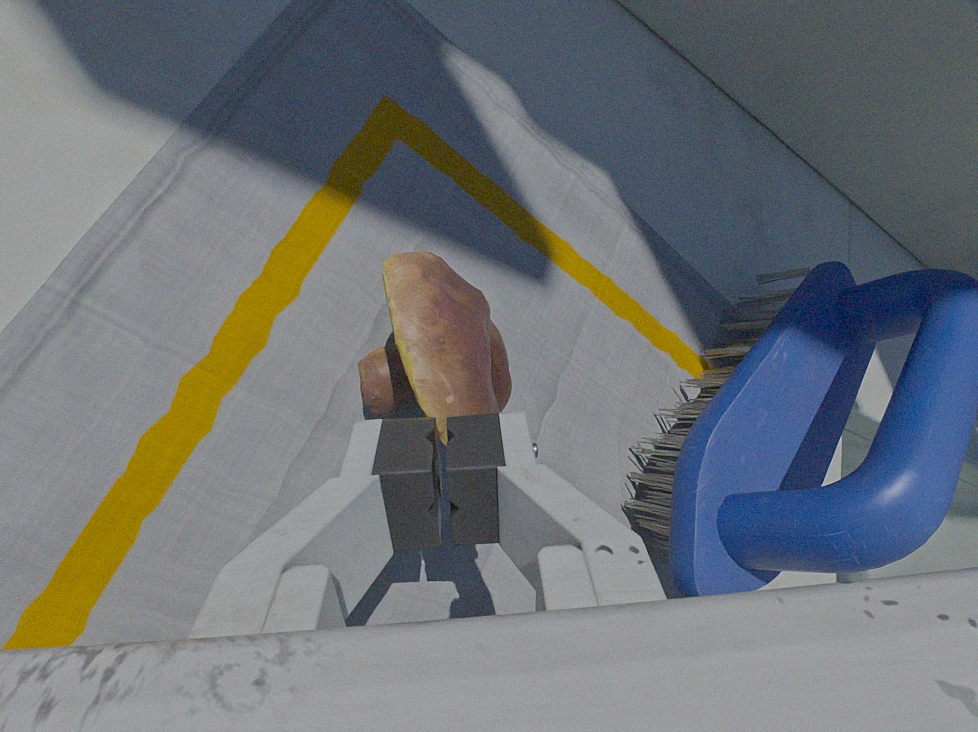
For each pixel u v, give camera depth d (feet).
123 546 0.353
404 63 0.511
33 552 0.328
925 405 0.445
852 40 0.669
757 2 0.648
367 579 0.256
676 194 0.714
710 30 0.700
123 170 0.380
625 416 0.614
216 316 0.399
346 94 0.476
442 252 0.509
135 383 0.367
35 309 0.342
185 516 0.374
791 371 0.590
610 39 0.679
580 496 0.229
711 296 0.725
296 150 0.447
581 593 0.182
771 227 0.833
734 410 0.529
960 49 0.647
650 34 0.725
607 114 0.660
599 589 0.184
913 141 0.810
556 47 0.626
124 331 0.368
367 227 0.472
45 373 0.340
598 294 0.613
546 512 0.221
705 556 0.481
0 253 0.338
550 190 0.592
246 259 0.416
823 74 0.729
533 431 0.543
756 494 0.484
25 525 0.327
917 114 0.758
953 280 0.550
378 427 0.283
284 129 0.443
